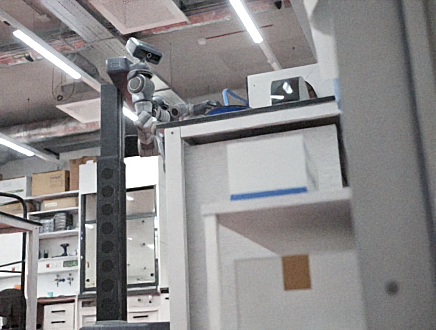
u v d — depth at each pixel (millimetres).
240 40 7957
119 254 2944
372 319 687
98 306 2882
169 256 2126
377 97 746
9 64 7567
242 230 1287
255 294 1108
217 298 1079
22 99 9442
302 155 1144
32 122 9689
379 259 700
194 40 7899
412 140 721
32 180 9803
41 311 9389
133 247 9197
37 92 9219
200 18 6782
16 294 8452
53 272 9507
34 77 8721
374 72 755
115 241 2956
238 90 9427
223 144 2222
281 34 7855
